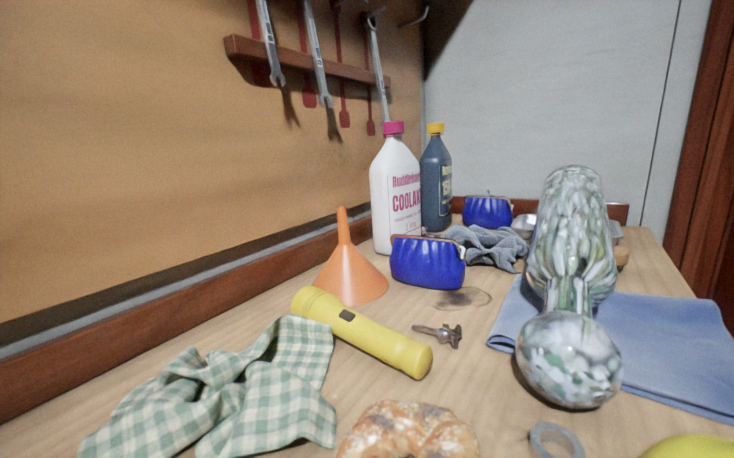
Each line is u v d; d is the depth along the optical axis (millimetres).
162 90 325
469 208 711
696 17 565
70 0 262
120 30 291
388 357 276
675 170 633
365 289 415
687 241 644
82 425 246
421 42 830
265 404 225
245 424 210
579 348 208
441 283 420
